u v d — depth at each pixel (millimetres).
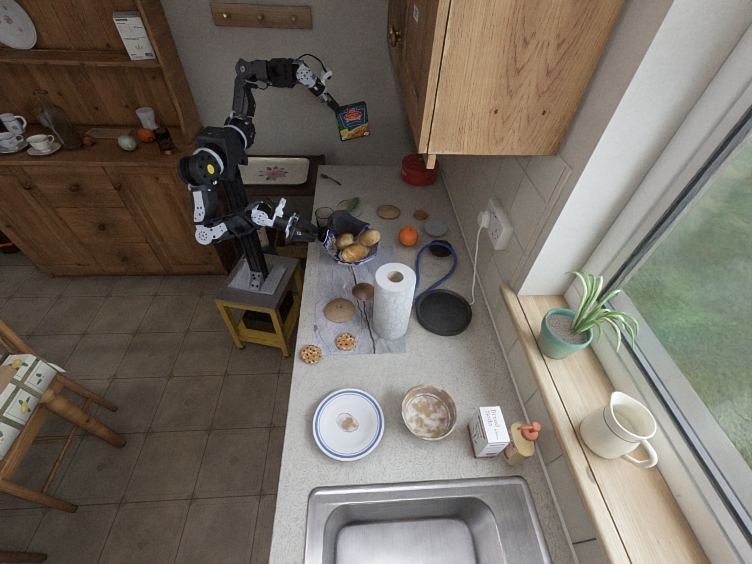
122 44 1704
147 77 1816
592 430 664
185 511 1477
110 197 1876
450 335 1057
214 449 1648
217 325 2129
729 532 554
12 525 1418
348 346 1009
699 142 582
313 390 923
